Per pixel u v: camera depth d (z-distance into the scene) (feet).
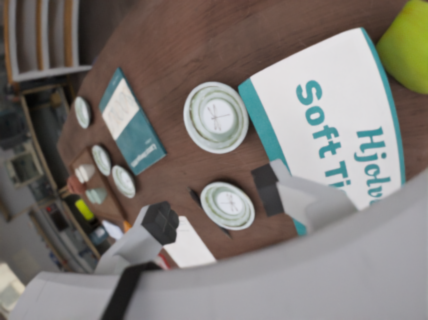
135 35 0.839
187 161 1.003
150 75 0.896
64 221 6.000
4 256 3.896
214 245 1.216
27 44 3.145
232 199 0.914
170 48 0.774
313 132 0.420
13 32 2.261
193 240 1.324
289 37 0.534
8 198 4.874
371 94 0.314
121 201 1.757
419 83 0.263
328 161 0.425
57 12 3.543
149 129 1.021
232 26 0.608
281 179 0.203
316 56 0.347
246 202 0.866
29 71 3.555
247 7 0.549
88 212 2.759
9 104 5.354
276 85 0.421
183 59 0.767
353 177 0.404
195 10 0.640
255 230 0.963
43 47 3.250
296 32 0.515
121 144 1.250
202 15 0.638
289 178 0.198
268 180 0.214
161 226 0.244
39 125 6.822
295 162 0.473
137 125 1.066
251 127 0.745
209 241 1.224
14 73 2.743
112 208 2.002
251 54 0.624
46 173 5.408
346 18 0.411
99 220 2.819
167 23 0.725
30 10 2.708
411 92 0.386
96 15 4.114
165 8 0.694
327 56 0.334
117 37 0.910
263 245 0.982
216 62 0.702
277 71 0.406
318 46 0.337
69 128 1.906
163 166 1.128
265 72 0.423
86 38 4.761
